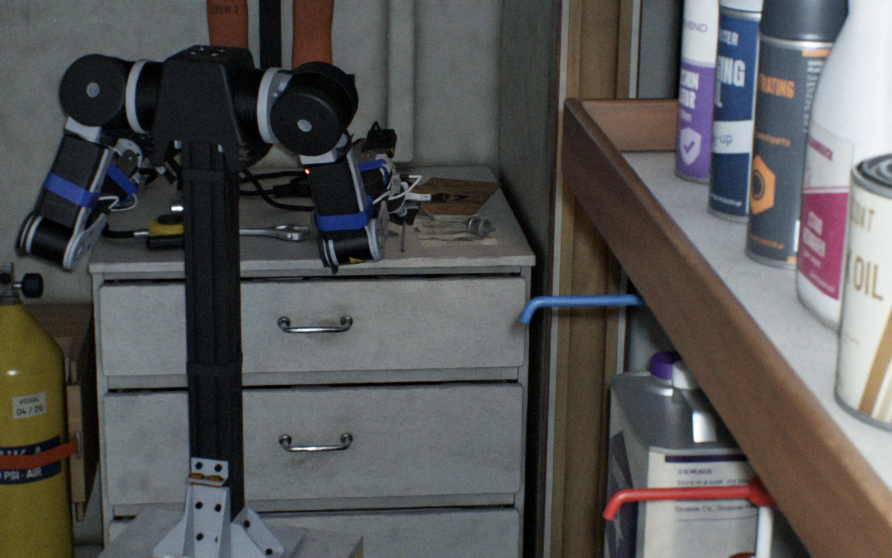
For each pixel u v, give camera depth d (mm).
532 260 2916
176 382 2934
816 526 821
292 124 2455
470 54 3403
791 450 858
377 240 2579
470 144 3454
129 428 2930
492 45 3403
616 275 2868
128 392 2925
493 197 3248
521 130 3165
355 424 2968
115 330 2880
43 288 3146
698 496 1264
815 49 1145
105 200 2641
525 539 3195
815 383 992
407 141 3393
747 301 1125
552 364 2901
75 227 2543
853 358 941
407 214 2916
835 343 1054
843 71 1037
